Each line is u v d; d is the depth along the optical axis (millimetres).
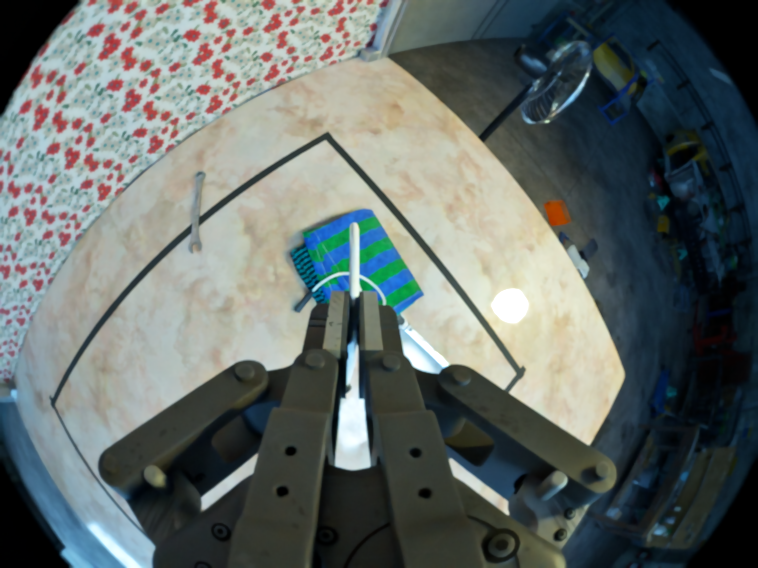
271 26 371
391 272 520
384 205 575
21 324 249
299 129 559
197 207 476
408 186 596
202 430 53
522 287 627
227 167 509
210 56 340
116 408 369
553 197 1839
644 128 3460
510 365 587
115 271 415
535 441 55
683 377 2367
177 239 463
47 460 209
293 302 503
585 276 1746
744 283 2315
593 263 1854
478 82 1898
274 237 512
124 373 391
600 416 649
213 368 447
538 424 59
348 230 514
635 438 1808
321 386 69
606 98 2914
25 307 256
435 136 641
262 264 499
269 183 525
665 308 2247
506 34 2223
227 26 298
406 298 512
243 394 64
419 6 1256
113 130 295
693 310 2769
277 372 79
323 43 512
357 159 579
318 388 69
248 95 529
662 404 1829
